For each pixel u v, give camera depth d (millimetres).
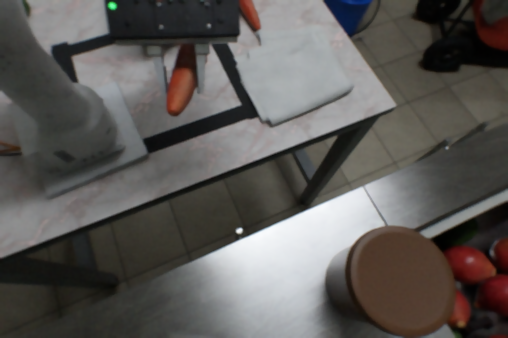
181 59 377
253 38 723
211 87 666
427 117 1547
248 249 449
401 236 340
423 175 501
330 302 425
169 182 582
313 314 418
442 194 489
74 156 544
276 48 699
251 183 1388
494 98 1601
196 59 386
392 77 1637
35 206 558
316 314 418
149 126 626
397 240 338
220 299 423
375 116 664
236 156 606
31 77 404
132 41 337
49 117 474
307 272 439
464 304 527
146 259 1252
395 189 490
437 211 478
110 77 670
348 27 1629
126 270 1234
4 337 1137
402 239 339
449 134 1512
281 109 630
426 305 314
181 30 328
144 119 632
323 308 422
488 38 1582
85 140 524
